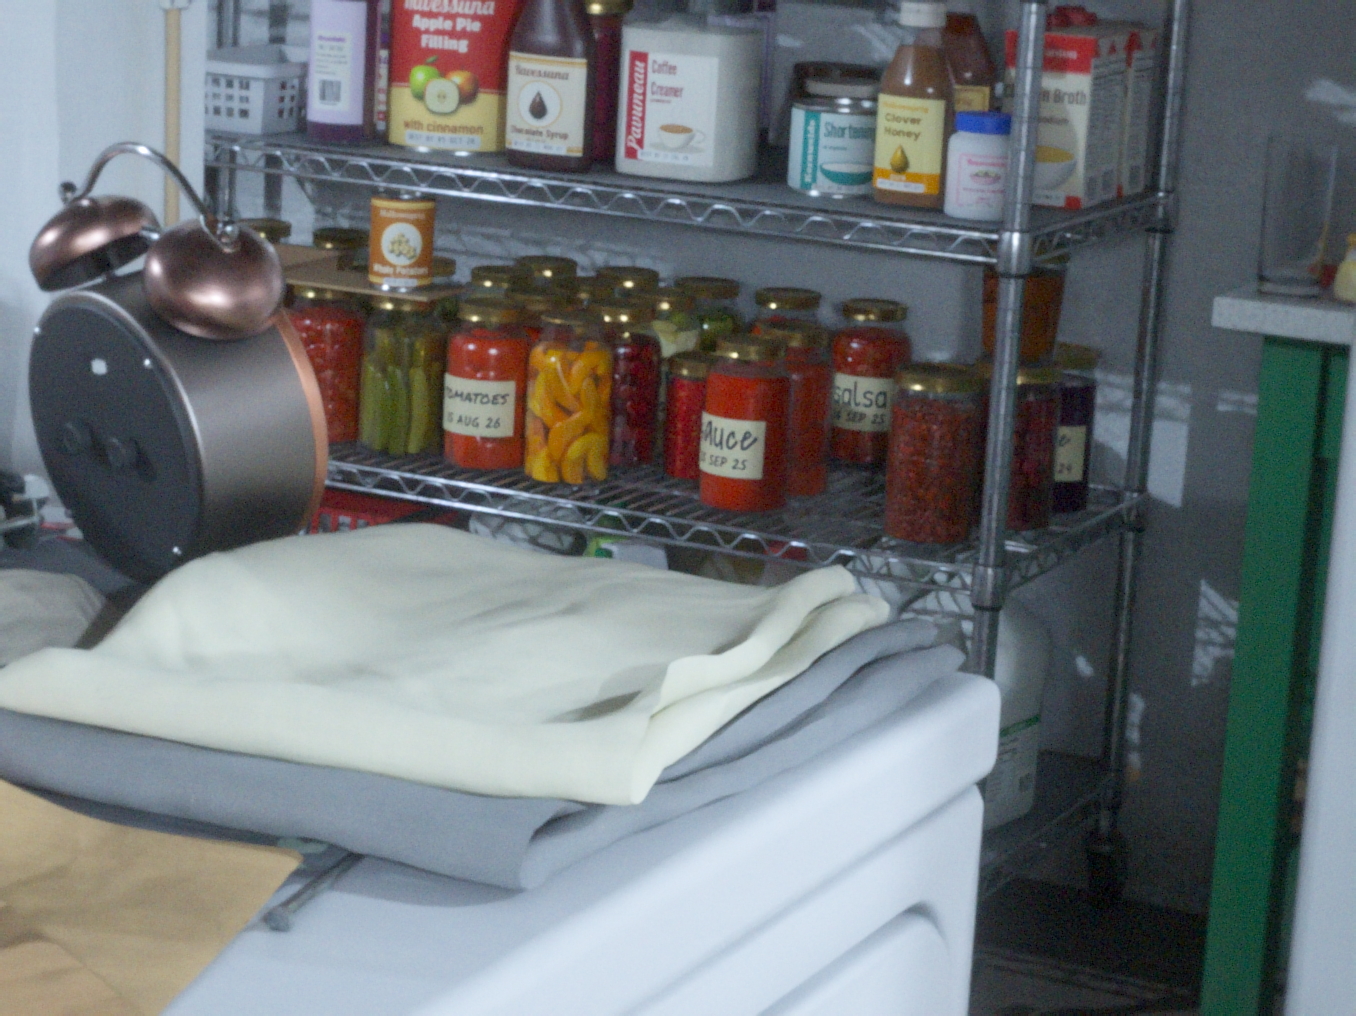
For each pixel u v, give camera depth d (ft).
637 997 3.156
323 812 3.142
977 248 12.163
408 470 13.443
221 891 3.043
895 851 3.754
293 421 4.025
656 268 12.774
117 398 4.024
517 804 3.118
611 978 3.094
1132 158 11.257
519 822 3.087
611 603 3.875
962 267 12.202
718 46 10.862
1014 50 10.857
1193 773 12.133
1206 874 12.168
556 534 12.508
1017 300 10.359
